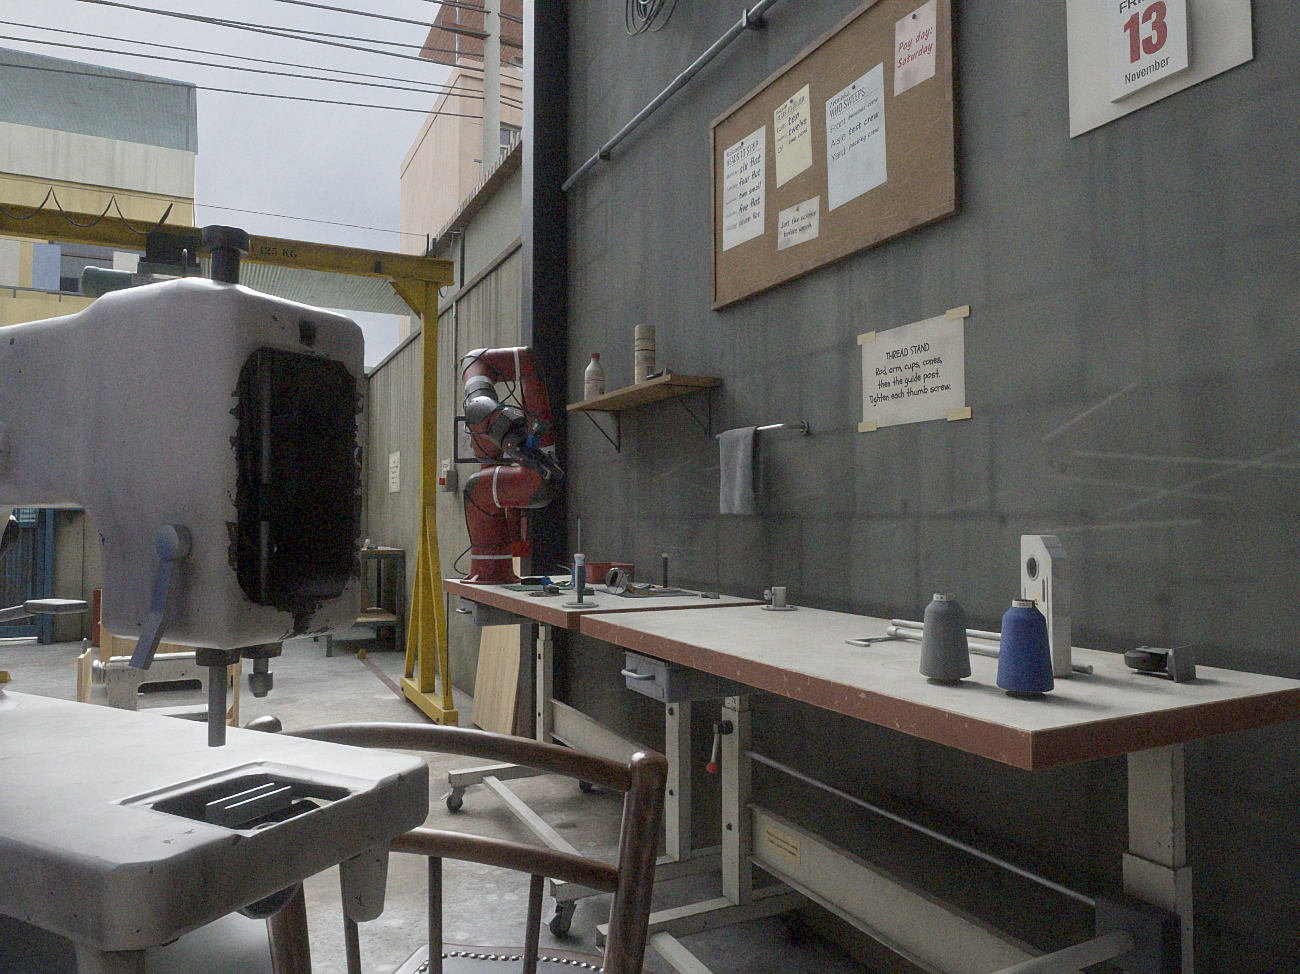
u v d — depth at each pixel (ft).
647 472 9.728
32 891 1.136
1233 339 4.159
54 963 1.383
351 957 2.391
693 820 8.683
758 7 7.635
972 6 5.639
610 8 10.869
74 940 1.109
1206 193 4.283
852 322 6.657
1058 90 5.051
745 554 7.928
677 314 9.164
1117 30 4.663
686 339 8.981
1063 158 5.016
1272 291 4.006
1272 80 4.016
